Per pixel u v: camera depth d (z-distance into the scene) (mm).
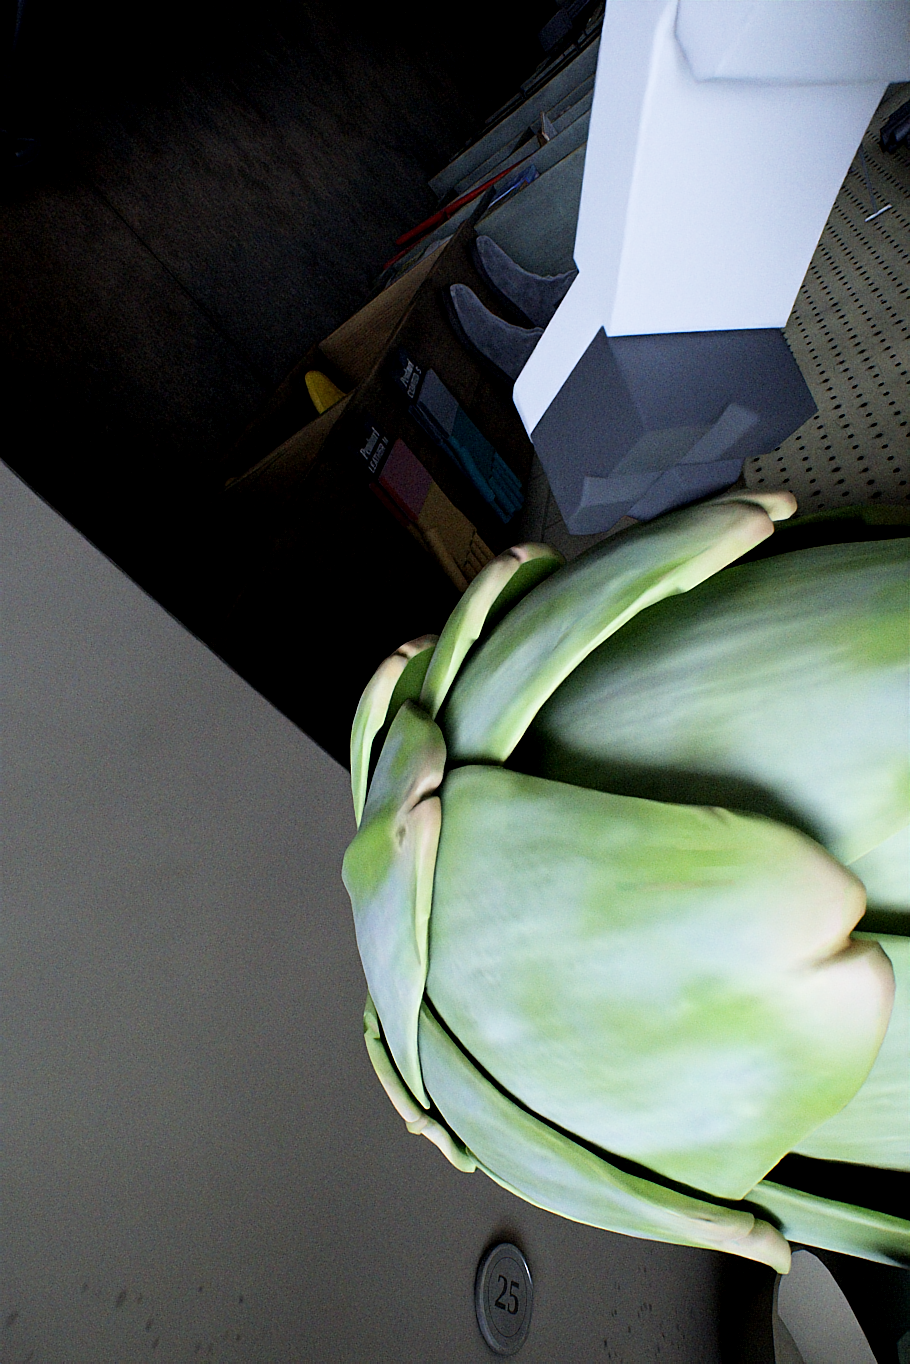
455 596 1058
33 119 1344
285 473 1265
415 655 108
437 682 93
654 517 79
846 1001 52
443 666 93
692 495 76
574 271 1628
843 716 57
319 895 215
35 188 1520
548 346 69
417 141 3523
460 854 78
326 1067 196
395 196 3038
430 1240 200
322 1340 168
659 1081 61
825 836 58
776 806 60
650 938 60
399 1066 92
